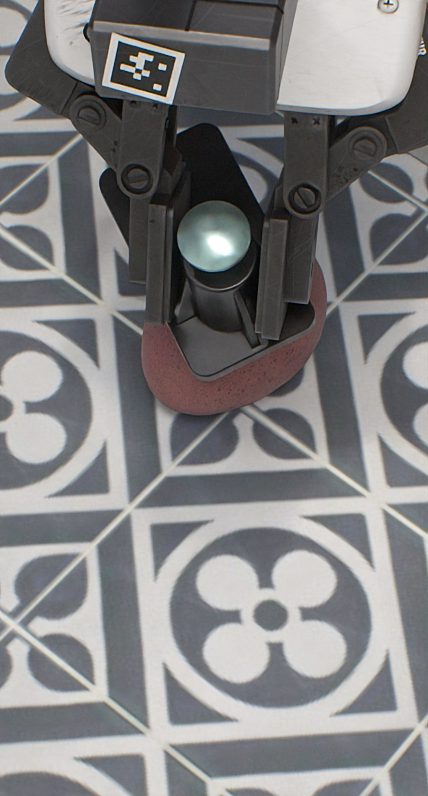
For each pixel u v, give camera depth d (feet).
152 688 1.816
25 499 1.919
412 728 1.811
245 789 1.767
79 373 2.005
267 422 1.988
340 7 1.391
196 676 1.826
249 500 1.935
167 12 1.202
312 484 1.951
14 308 2.045
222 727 1.799
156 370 1.871
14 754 1.770
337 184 1.534
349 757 1.791
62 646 1.833
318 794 1.769
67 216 2.118
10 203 2.122
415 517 1.938
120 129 1.537
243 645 1.847
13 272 2.071
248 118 2.214
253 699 1.817
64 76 1.523
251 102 1.237
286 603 1.875
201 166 1.725
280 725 1.804
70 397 1.988
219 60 1.205
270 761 1.784
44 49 1.511
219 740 1.792
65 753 1.774
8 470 1.935
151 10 1.203
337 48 1.414
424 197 2.167
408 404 2.012
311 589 1.885
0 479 1.929
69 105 1.544
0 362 2.006
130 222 1.591
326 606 1.876
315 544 1.913
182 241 1.533
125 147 1.527
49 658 1.826
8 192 2.130
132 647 1.838
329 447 1.976
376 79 1.429
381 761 1.791
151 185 1.552
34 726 1.787
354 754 1.793
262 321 1.600
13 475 1.933
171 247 1.574
